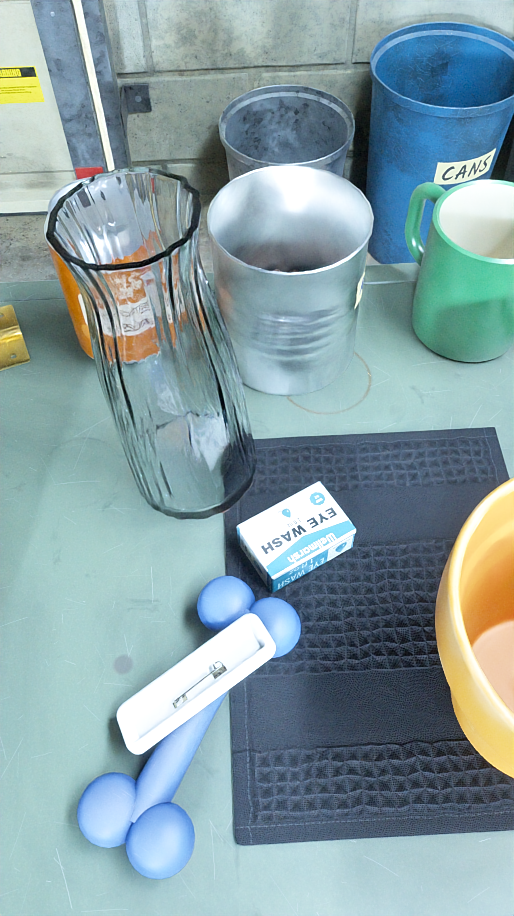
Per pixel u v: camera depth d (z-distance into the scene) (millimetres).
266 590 433
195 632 422
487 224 518
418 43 1412
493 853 359
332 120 1502
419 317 526
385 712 393
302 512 433
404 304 563
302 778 376
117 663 413
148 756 385
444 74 1462
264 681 404
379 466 479
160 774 355
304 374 498
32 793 377
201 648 384
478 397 513
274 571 414
